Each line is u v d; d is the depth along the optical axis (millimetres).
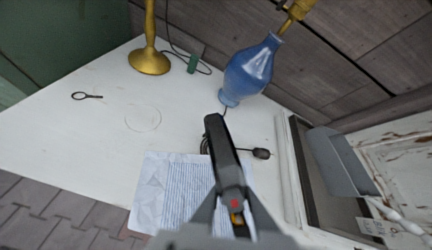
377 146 440
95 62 299
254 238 239
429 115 360
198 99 374
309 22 322
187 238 80
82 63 346
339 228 268
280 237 85
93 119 234
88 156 203
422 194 320
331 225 263
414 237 304
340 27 312
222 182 127
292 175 309
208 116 204
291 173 314
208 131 172
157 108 303
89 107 242
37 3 216
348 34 318
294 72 437
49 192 593
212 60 485
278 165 367
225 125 178
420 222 308
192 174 256
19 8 199
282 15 326
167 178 234
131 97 290
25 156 173
